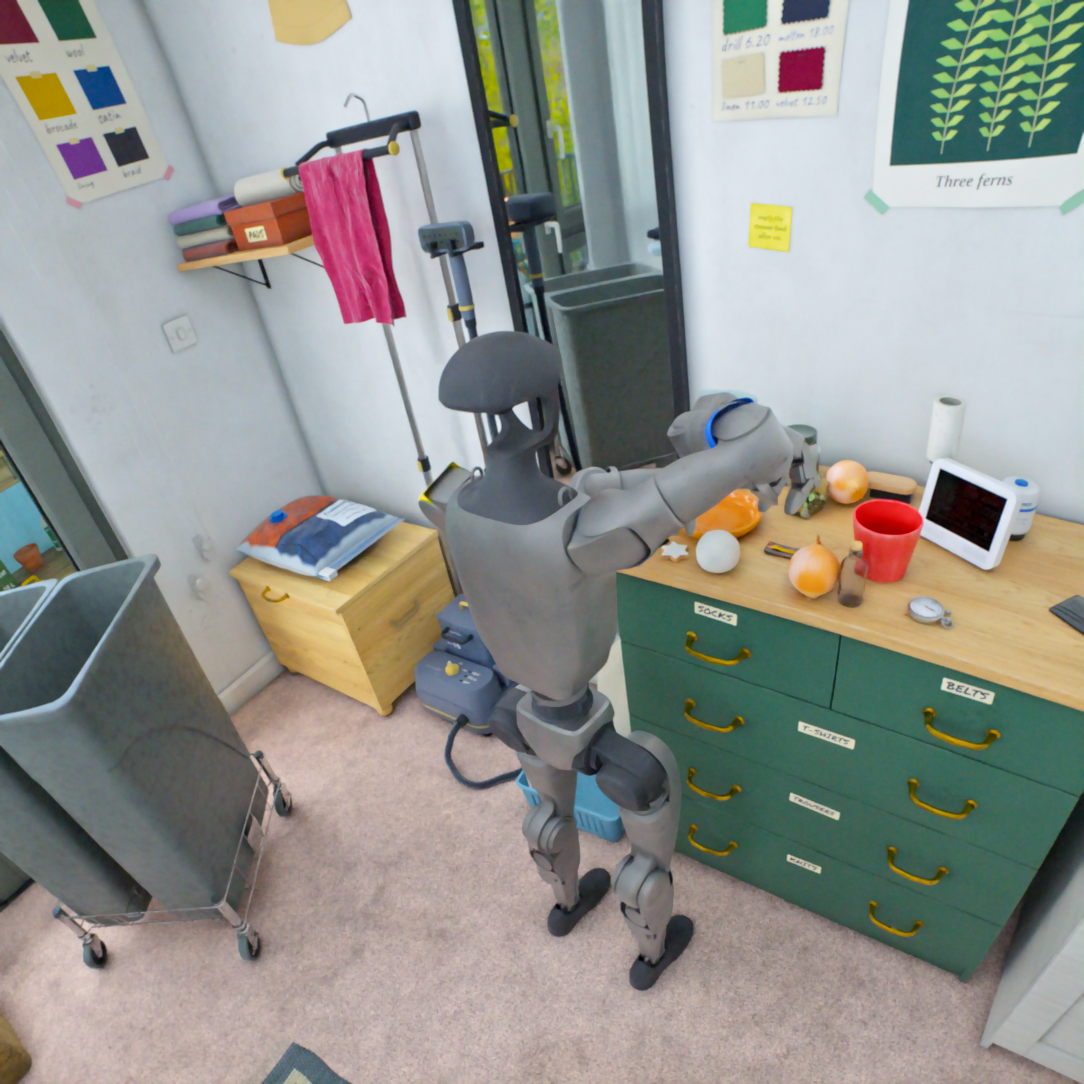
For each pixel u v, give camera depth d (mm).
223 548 2255
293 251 1521
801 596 1085
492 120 1243
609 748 1121
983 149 879
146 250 1714
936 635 980
